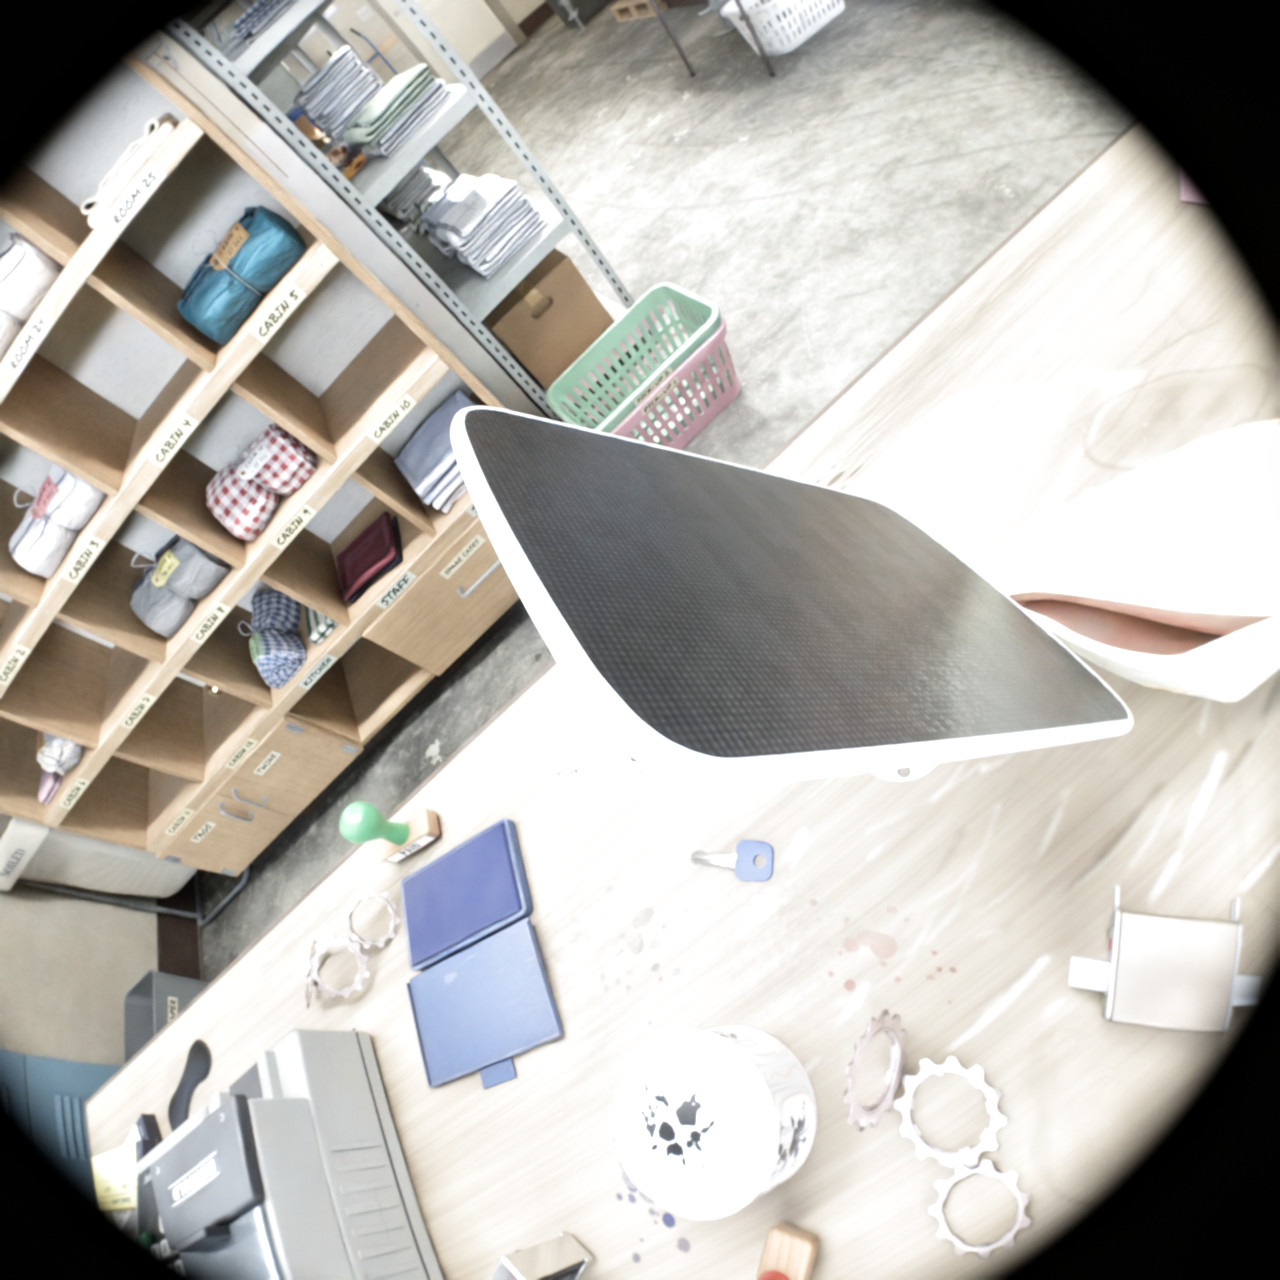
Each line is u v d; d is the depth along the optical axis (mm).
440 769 543
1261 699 256
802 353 1808
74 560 1301
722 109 2762
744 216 2269
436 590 1753
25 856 1709
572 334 2185
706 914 367
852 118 2181
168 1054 594
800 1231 264
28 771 1726
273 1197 313
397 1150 397
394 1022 457
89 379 1449
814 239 1996
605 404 2026
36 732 1837
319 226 1150
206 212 1352
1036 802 298
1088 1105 234
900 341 463
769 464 484
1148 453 330
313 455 1521
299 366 1659
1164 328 350
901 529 309
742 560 201
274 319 1203
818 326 1818
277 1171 328
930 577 265
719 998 343
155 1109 571
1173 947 222
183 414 1233
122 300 1074
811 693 153
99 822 1815
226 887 2296
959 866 306
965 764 324
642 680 132
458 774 529
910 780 337
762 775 125
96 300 1356
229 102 1243
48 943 1800
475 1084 399
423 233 2531
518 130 4324
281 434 1439
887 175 1937
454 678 2056
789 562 216
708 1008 344
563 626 136
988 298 434
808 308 1873
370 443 1442
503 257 1909
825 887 338
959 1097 263
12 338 1059
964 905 298
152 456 1253
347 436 1478
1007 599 288
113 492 1270
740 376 1910
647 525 195
